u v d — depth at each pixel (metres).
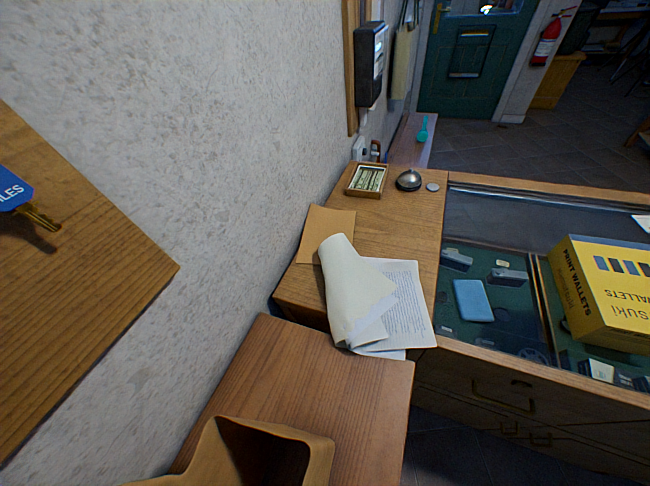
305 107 0.570
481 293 0.516
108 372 0.278
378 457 0.383
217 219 0.385
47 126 0.194
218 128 0.350
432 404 0.917
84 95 0.210
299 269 0.610
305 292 0.565
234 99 0.366
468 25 2.352
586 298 0.441
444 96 2.979
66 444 0.253
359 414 0.421
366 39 0.698
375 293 0.534
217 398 0.453
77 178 0.202
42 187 0.184
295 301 0.552
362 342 0.459
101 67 0.217
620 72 3.734
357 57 0.739
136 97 0.247
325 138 0.717
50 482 0.247
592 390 0.402
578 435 0.628
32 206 0.168
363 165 0.865
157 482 0.180
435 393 0.766
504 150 2.555
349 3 0.637
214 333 0.435
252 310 0.539
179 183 0.311
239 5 0.339
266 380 0.467
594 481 0.957
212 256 0.391
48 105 0.192
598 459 0.727
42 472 0.239
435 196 0.754
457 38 2.540
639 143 2.451
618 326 0.389
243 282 0.485
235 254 0.444
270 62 0.424
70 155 0.210
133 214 0.267
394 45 1.222
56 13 0.186
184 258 0.342
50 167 0.186
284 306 0.603
